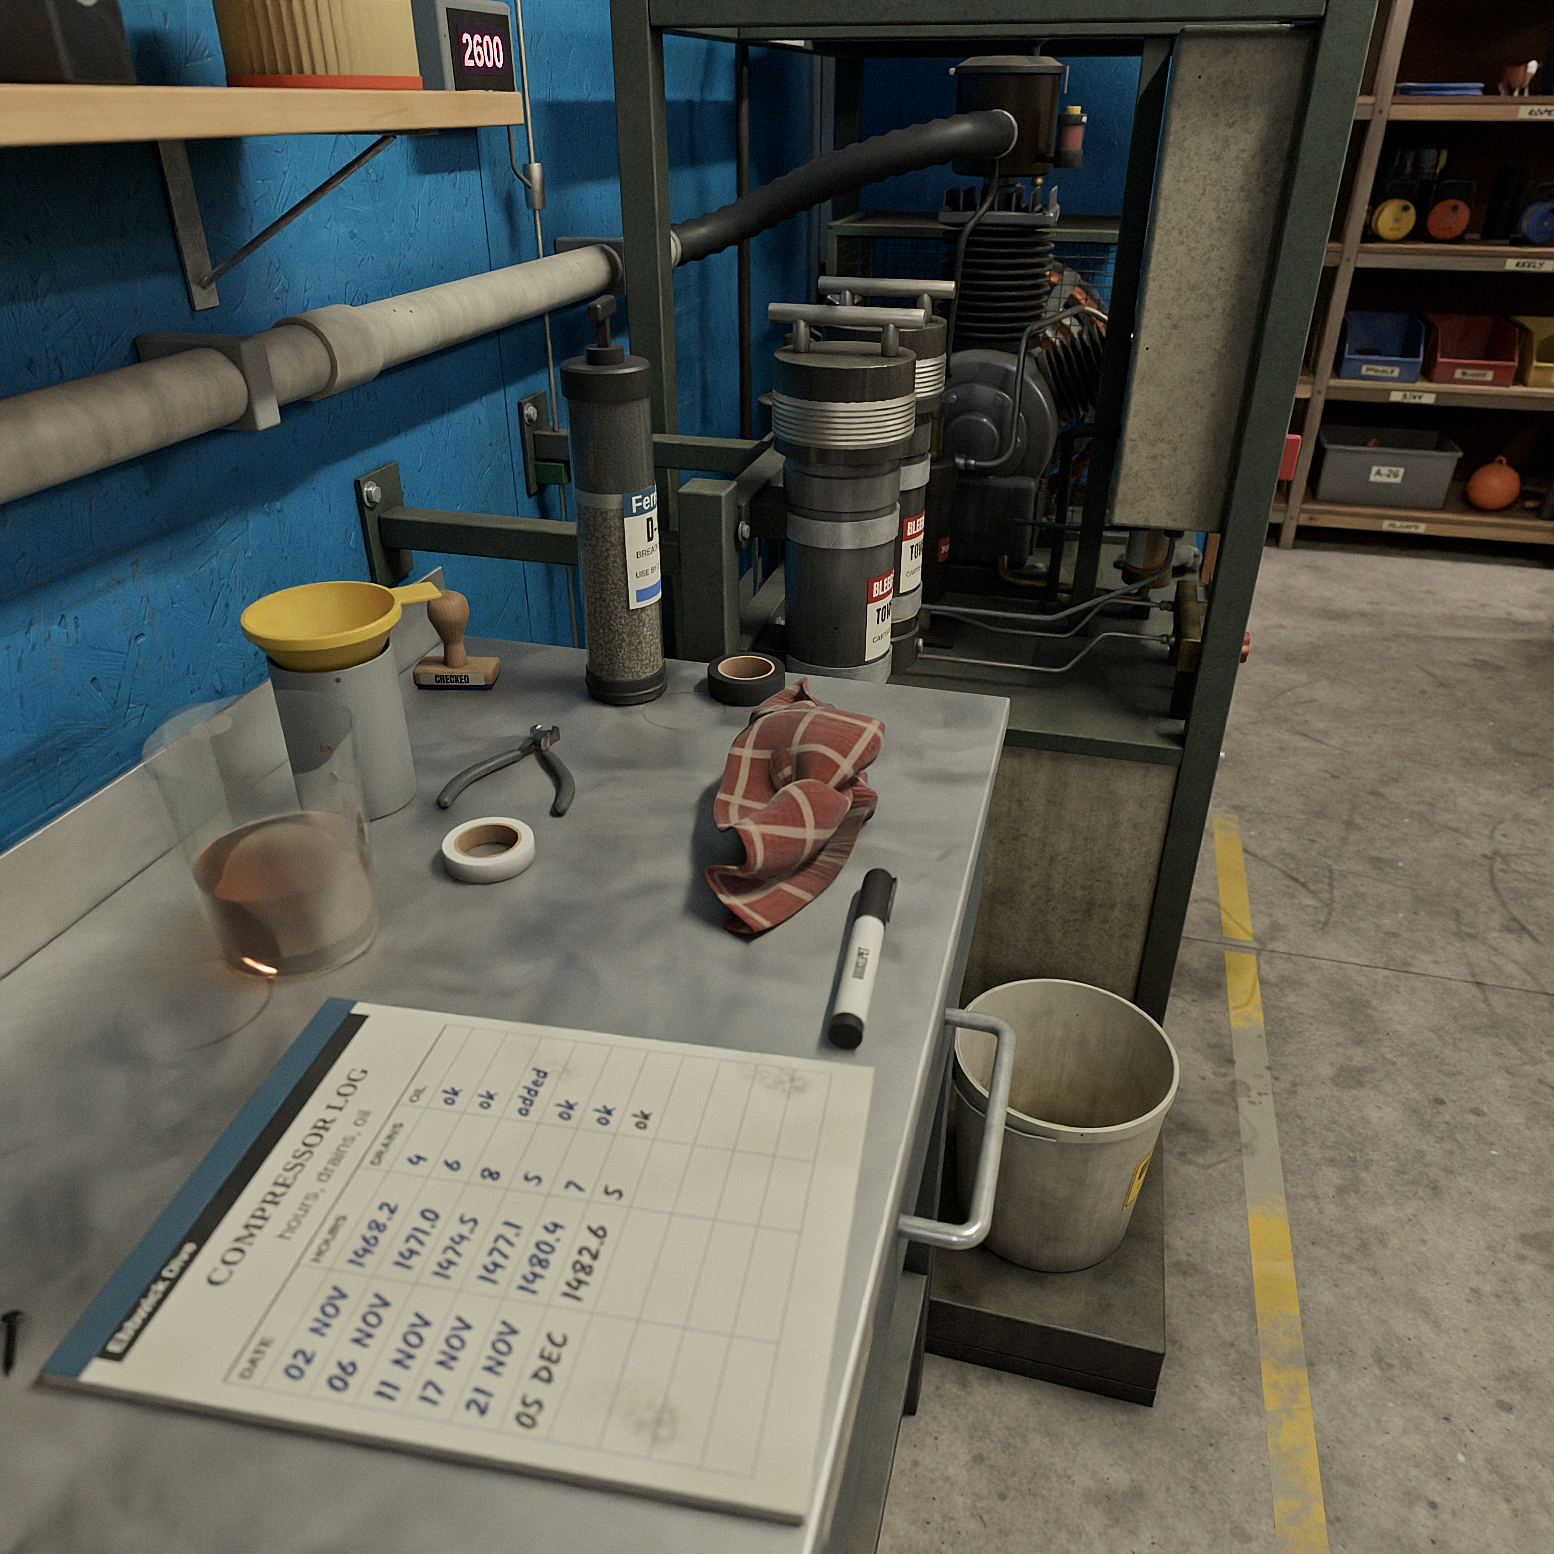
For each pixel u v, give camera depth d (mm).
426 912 671
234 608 885
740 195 1660
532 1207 484
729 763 751
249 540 891
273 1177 497
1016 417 1458
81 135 455
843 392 907
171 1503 389
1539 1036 1838
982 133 1376
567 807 762
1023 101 1489
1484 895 2164
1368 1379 1345
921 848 729
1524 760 2607
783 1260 462
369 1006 591
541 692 920
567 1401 412
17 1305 452
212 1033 584
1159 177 1117
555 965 630
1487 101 3154
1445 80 3520
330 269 941
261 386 762
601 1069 553
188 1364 424
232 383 742
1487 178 3605
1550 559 3750
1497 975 1966
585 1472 391
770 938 651
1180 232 1131
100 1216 488
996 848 1471
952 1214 1427
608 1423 405
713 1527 382
